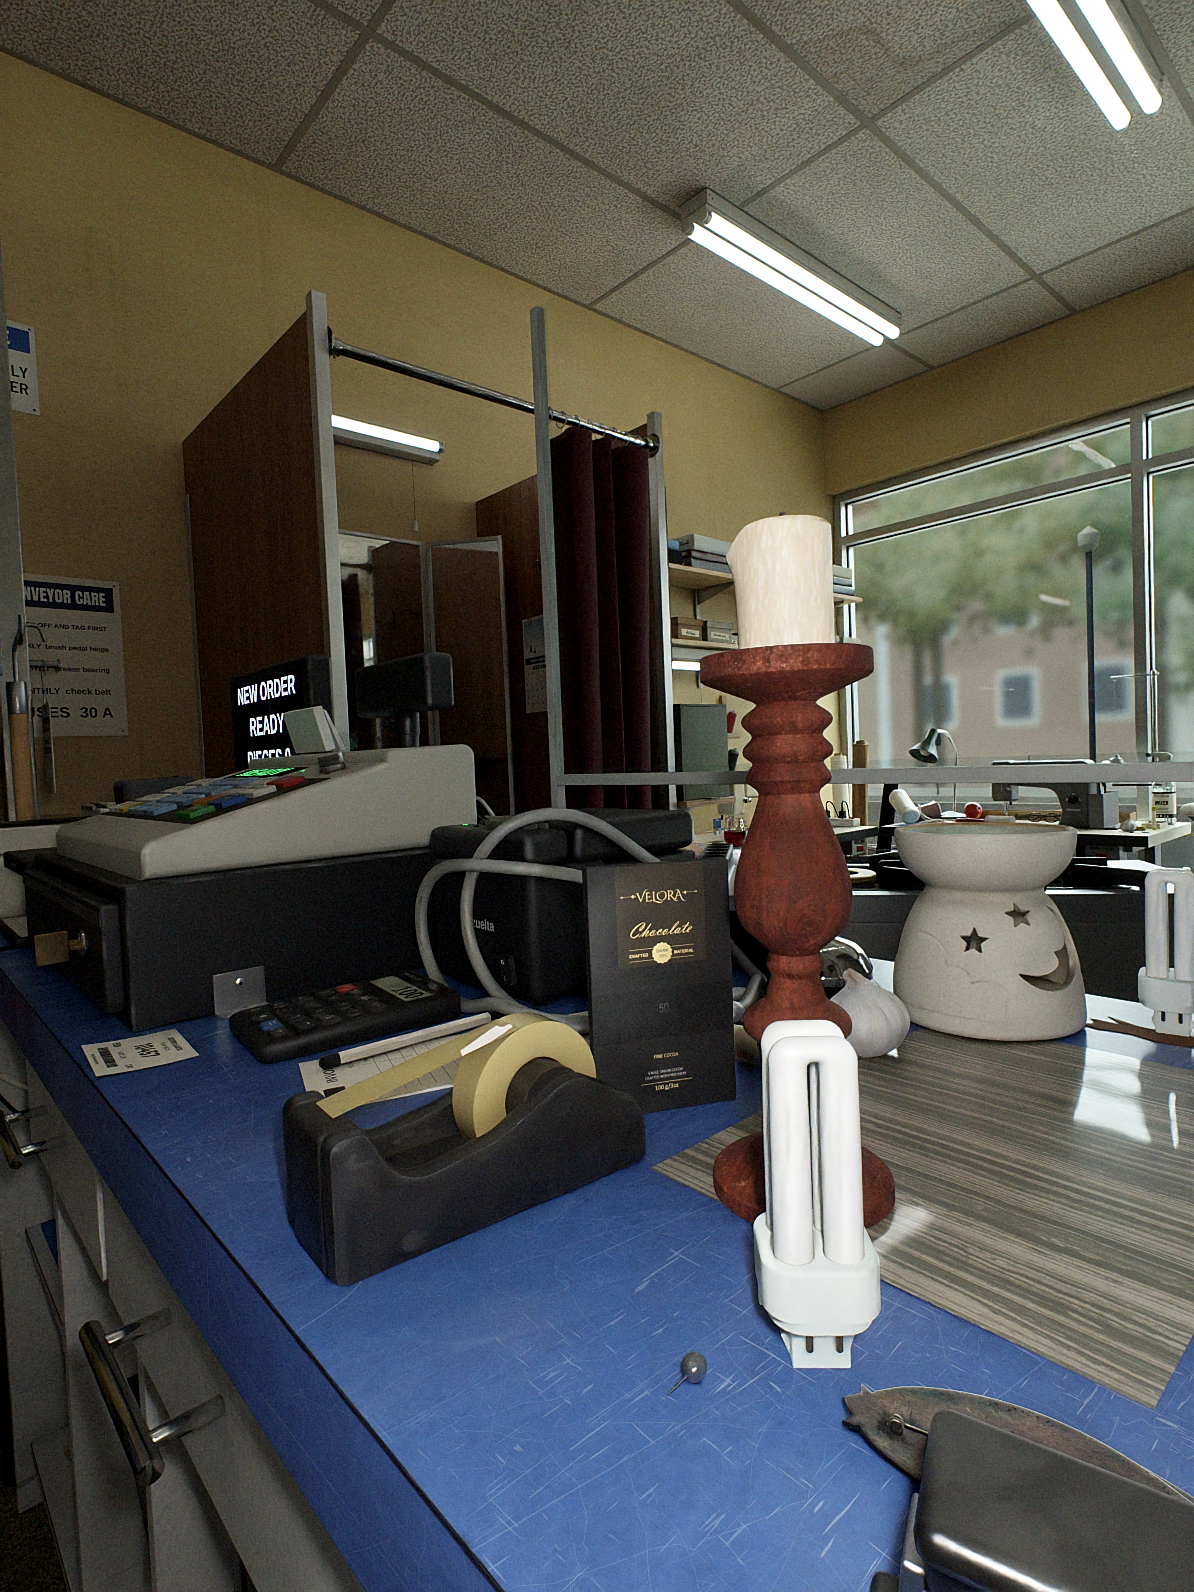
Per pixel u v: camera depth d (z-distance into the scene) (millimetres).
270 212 2423
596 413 3278
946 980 534
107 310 2144
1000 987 517
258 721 1357
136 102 2163
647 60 2097
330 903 716
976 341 3645
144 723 2201
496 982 618
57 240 2070
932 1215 332
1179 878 510
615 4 1938
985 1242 313
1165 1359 250
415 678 811
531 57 2074
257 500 1879
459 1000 618
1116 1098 432
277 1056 539
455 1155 331
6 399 1295
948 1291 286
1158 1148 378
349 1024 568
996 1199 342
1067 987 523
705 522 3717
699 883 443
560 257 2907
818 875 331
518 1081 363
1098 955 1377
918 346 3668
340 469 2567
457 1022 579
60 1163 772
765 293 3191
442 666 807
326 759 795
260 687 1342
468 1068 365
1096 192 2679
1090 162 2537
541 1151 352
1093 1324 267
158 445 2224
